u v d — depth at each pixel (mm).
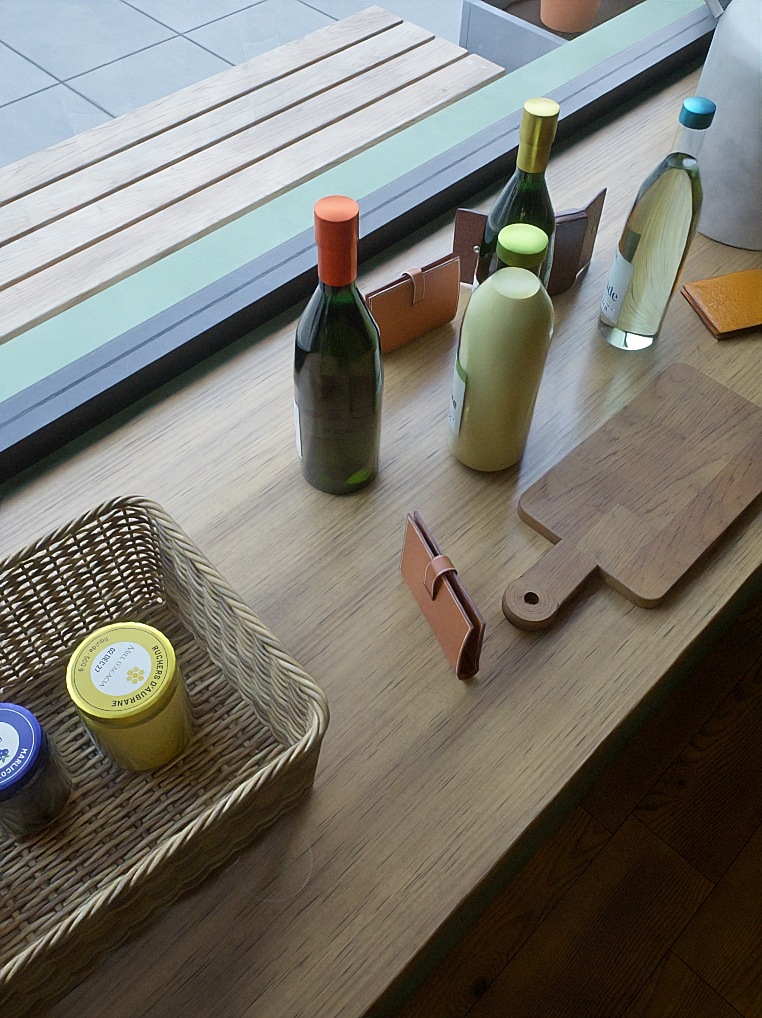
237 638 721
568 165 1294
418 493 927
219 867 699
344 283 739
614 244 1186
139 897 600
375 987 653
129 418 977
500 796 740
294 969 658
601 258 1168
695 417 978
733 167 1115
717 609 854
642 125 1364
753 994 1154
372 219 1137
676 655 823
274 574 862
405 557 830
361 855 708
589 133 1347
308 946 668
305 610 840
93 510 729
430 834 719
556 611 829
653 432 963
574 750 765
